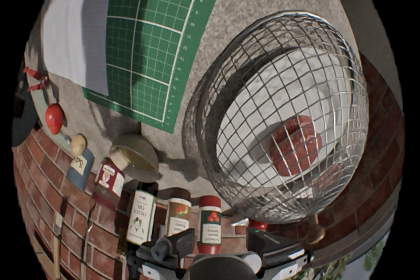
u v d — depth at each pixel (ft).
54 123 0.371
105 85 0.400
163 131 0.594
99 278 0.514
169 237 0.400
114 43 0.296
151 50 0.335
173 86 0.425
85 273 0.367
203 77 0.413
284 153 0.449
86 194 0.919
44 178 0.486
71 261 0.355
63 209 0.602
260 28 0.263
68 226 0.567
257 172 0.742
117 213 1.052
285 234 1.688
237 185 0.879
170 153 0.711
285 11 0.226
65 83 0.349
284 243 0.281
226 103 0.478
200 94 0.458
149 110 0.497
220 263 0.182
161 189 1.115
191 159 0.738
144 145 0.574
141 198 0.835
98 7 0.187
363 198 0.521
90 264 0.543
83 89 0.394
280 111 0.460
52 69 0.244
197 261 0.211
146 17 0.263
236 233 1.547
